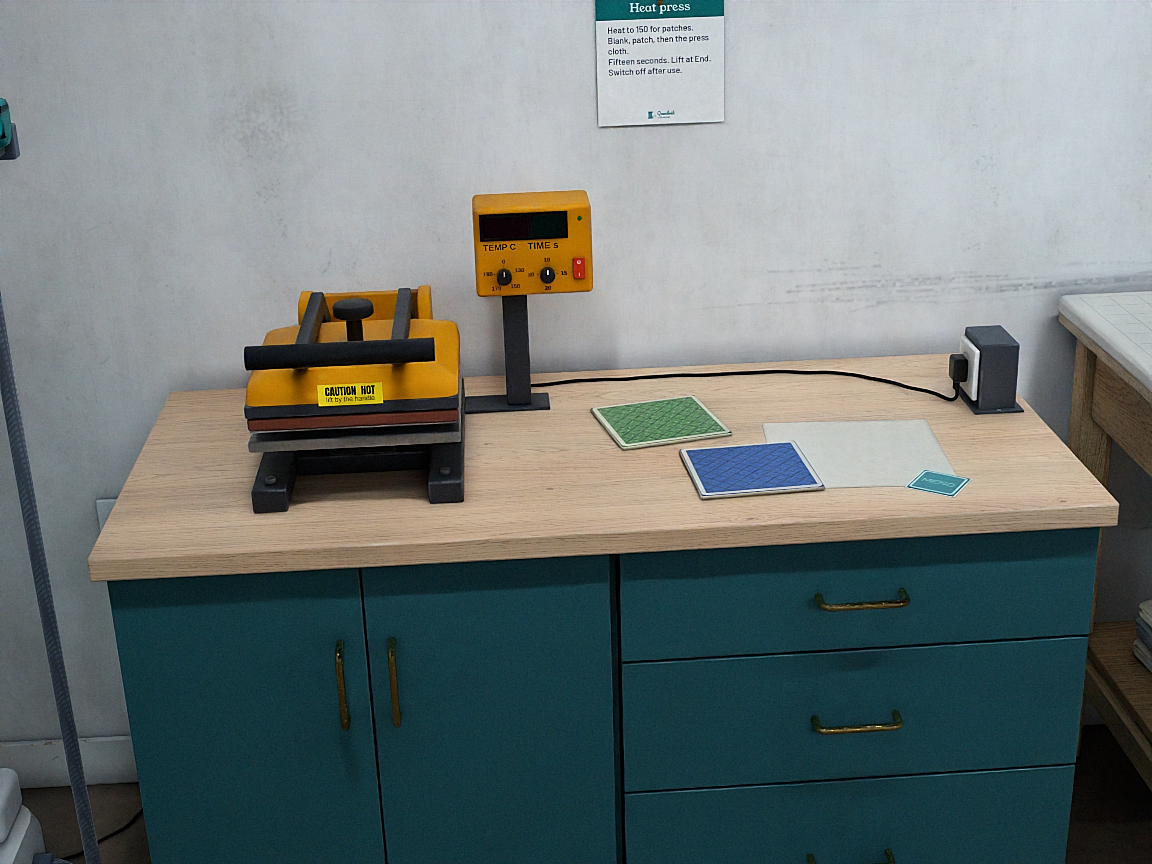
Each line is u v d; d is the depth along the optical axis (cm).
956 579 227.1
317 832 236.4
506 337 259.2
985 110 270.4
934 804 241.0
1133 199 277.7
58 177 265.3
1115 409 267.7
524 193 256.3
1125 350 251.9
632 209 273.1
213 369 279.2
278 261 272.8
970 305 283.1
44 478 284.8
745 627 227.9
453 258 274.5
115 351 277.0
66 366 277.4
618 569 242.9
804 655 230.1
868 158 272.3
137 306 274.3
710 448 243.3
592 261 253.1
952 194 275.5
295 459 239.0
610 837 239.7
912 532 221.7
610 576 225.9
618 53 262.9
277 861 237.9
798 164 272.0
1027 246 279.7
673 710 232.2
